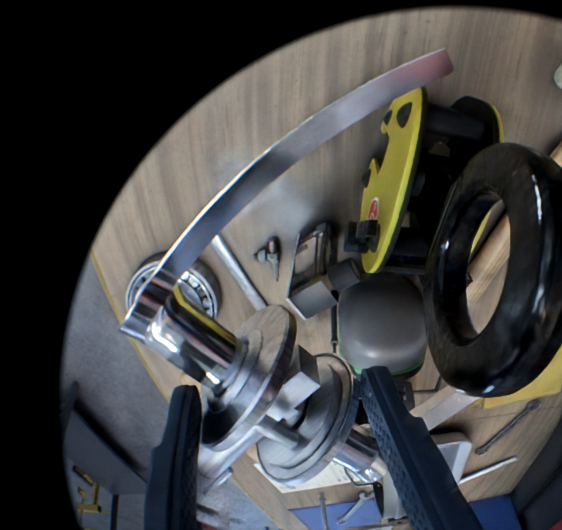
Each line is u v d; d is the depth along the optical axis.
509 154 0.090
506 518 1.024
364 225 0.164
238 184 0.075
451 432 0.630
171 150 0.155
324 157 0.227
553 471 0.799
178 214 0.209
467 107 0.171
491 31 0.153
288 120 0.186
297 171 0.229
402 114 0.138
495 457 0.810
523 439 0.768
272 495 0.708
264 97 0.159
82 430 1.167
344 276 0.231
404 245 0.186
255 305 0.322
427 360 0.481
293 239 0.284
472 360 0.116
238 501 2.720
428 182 0.154
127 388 1.314
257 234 0.265
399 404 0.135
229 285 0.296
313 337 0.392
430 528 0.100
